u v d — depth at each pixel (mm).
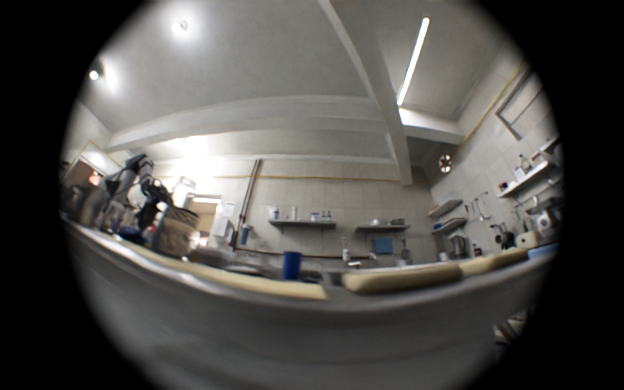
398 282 142
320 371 72
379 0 910
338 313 85
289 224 2405
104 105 1623
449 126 1816
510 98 936
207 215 6089
